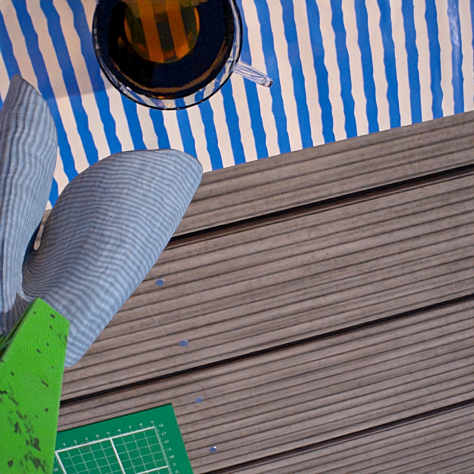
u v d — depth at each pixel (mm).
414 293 534
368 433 598
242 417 559
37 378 138
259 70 430
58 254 193
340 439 597
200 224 472
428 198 497
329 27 426
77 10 394
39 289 177
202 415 550
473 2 436
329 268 508
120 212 200
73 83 413
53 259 193
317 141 459
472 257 529
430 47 443
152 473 566
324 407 571
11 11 386
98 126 427
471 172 496
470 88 462
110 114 425
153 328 504
